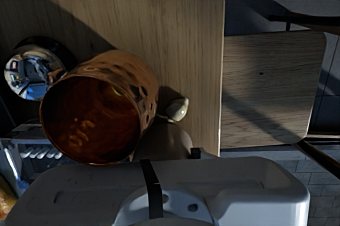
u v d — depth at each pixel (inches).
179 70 9.34
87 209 4.51
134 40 8.86
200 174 5.93
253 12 34.07
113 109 9.63
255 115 22.37
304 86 20.83
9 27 8.82
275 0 33.24
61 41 8.99
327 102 40.16
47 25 8.73
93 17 8.54
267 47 19.39
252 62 20.02
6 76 8.13
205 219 4.61
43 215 4.35
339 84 38.59
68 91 7.40
